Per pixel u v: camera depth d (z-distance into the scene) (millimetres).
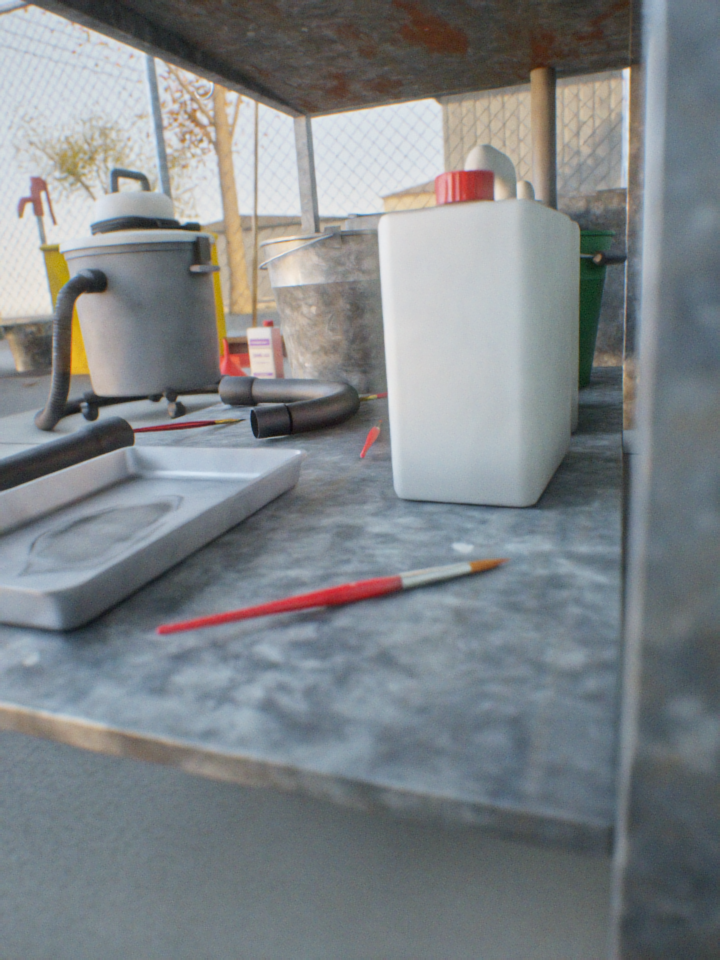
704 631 153
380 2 884
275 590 394
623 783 172
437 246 468
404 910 336
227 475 631
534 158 1183
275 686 297
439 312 481
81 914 344
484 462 498
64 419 1908
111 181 1680
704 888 171
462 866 359
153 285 1658
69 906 349
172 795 427
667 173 130
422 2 889
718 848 166
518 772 235
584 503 503
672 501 147
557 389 553
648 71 139
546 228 476
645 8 890
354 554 438
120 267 1630
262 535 484
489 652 312
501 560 404
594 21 968
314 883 355
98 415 1853
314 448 737
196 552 461
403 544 449
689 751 162
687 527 148
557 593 365
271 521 513
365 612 359
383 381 1093
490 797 224
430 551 434
